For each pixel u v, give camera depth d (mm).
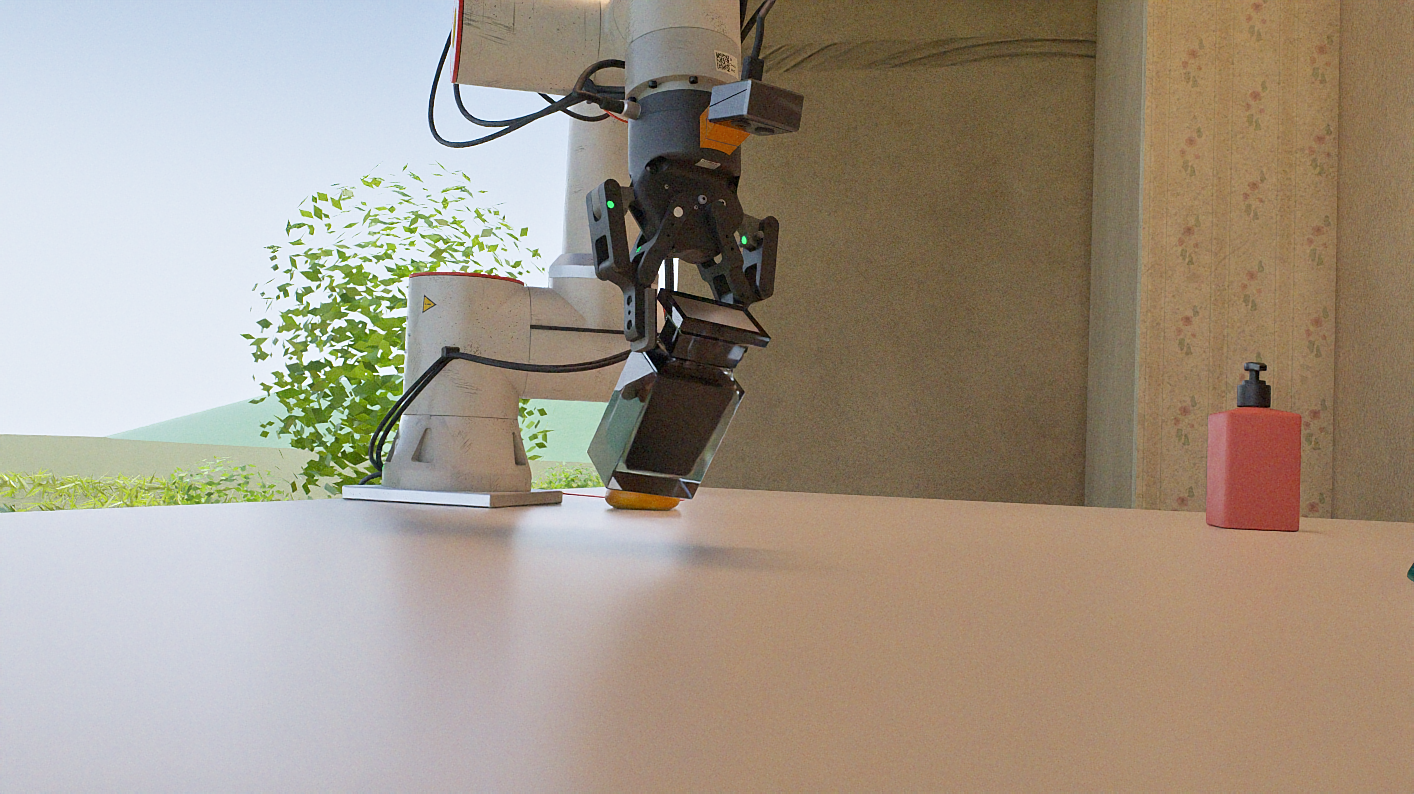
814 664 372
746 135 789
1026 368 4955
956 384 5020
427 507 1125
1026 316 4965
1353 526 1518
